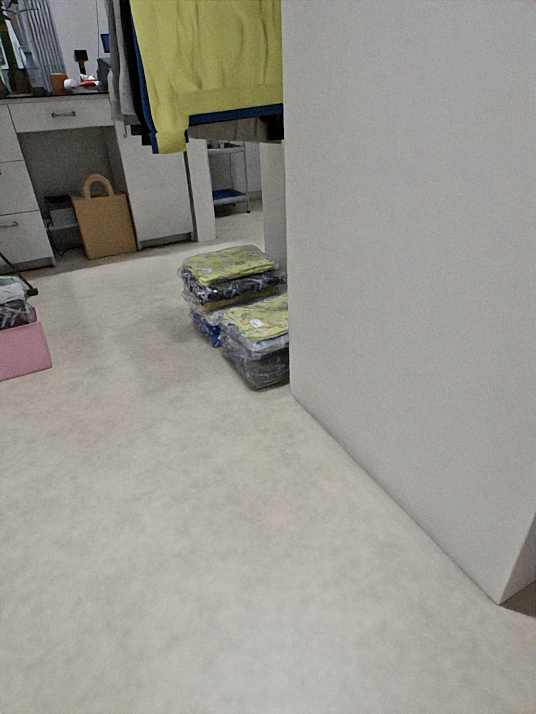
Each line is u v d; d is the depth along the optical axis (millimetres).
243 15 1211
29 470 1263
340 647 836
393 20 721
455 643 834
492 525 839
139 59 1162
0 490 1204
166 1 1106
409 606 895
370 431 1130
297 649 837
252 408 1459
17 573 994
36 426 1428
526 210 613
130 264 2696
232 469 1233
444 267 769
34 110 2298
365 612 889
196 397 1523
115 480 1217
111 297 2283
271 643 847
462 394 814
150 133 1261
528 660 805
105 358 1769
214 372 1650
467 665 802
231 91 1276
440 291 792
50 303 2252
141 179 2683
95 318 2082
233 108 1302
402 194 808
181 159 2737
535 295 635
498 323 703
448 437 879
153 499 1155
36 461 1292
